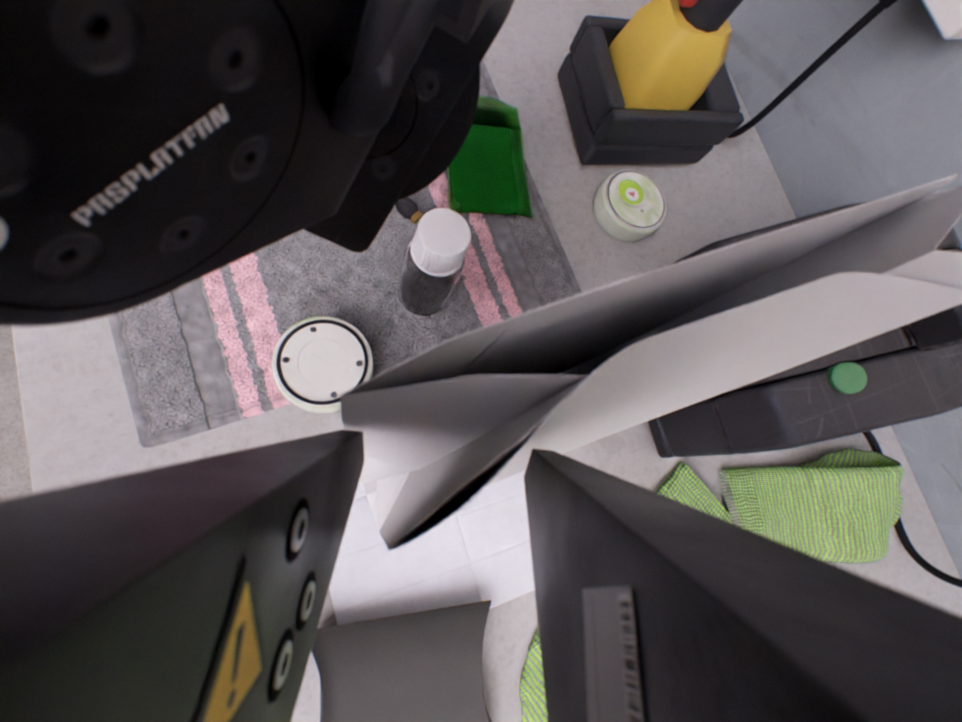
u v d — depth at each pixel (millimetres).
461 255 249
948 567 391
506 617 294
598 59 350
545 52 421
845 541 341
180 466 56
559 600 73
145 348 276
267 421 287
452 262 251
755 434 261
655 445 342
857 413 245
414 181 125
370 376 287
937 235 92
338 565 276
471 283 341
